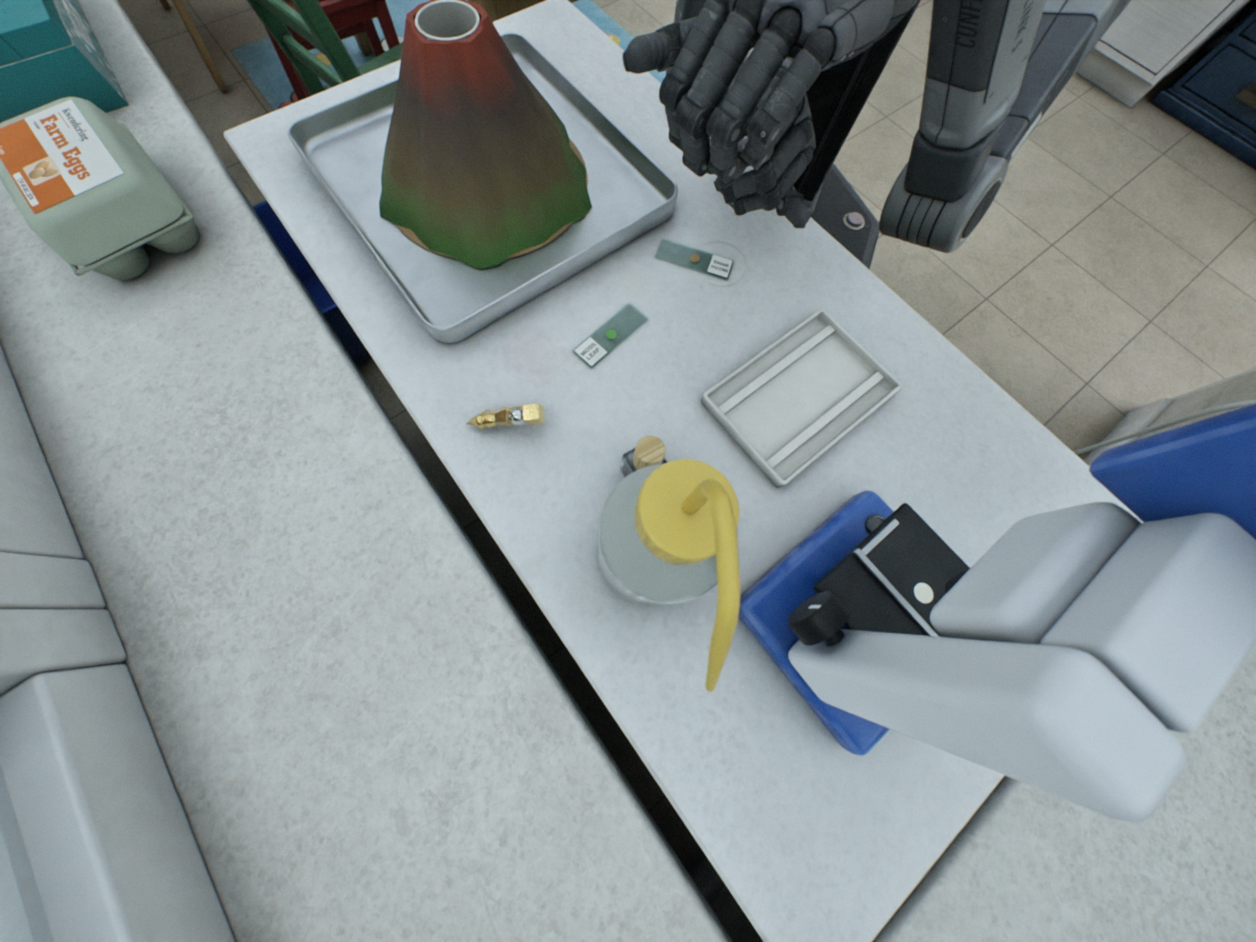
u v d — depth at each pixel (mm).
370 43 1314
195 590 328
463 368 374
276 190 428
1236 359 1167
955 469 361
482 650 323
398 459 367
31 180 357
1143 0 1328
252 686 309
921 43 1553
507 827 289
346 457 366
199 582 330
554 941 271
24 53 421
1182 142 1437
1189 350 1171
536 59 482
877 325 404
